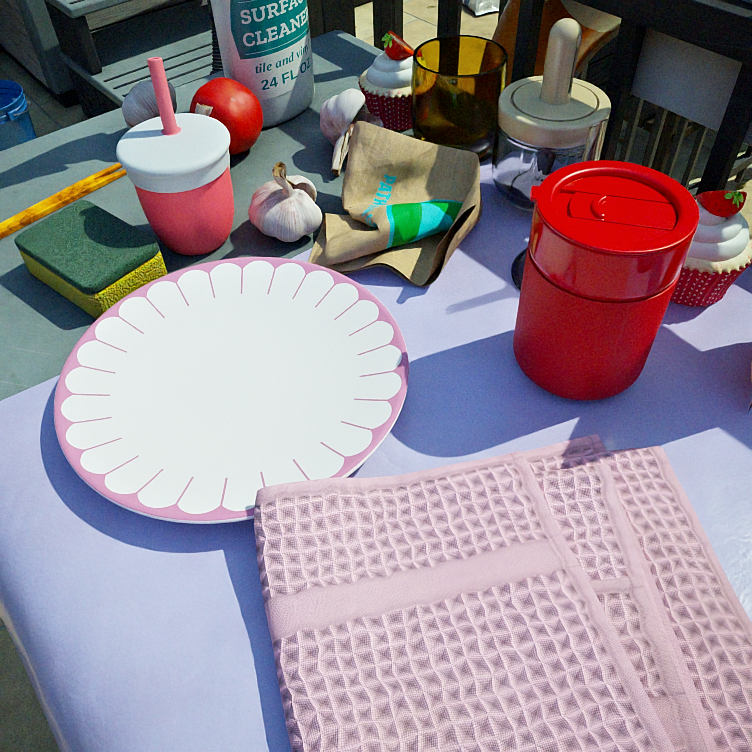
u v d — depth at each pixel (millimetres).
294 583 339
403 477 382
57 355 478
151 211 508
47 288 525
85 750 322
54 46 2523
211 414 428
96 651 340
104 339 458
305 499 359
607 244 345
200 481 388
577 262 355
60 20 2326
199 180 487
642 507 376
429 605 331
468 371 455
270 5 594
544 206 368
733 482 393
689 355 458
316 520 356
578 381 413
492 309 493
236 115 595
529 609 327
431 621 326
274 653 323
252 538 380
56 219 528
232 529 384
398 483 379
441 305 497
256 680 329
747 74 520
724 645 324
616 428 421
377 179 548
